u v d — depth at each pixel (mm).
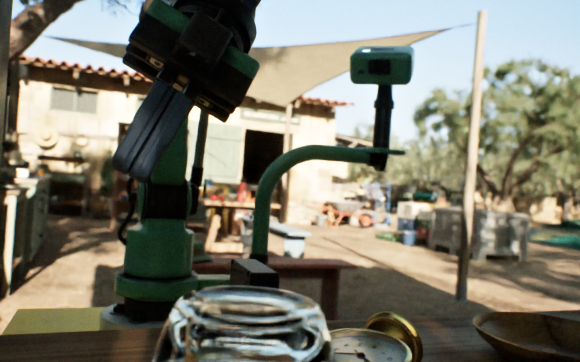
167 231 657
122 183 8254
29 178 4781
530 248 9986
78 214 9805
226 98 311
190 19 309
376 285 5166
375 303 4369
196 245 3274
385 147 792
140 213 659
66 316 787
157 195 654
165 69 301
